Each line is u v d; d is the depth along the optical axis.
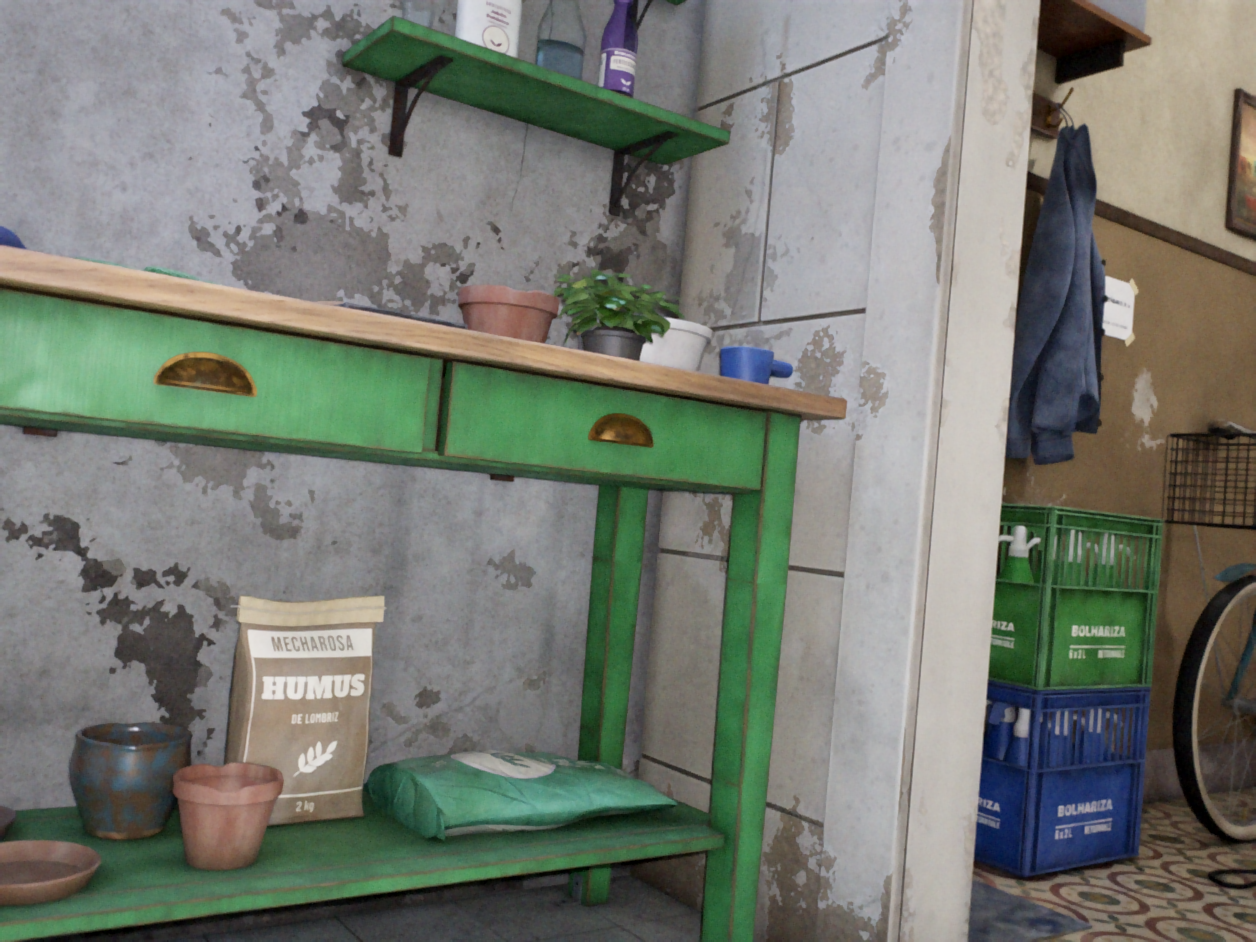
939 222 1.609
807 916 1.720
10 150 1.485
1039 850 2.302
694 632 2.000
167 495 1.608
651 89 2.076
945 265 1.604
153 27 1.582
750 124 1.999
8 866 1.234
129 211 1.570
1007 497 2.705
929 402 1.596
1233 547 3.322
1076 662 2.358
